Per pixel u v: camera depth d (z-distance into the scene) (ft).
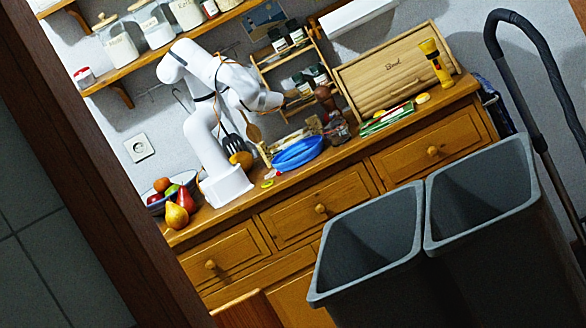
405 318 8.977
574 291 8.946
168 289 5.775
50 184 5.710
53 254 5.795
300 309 13.005
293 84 13.919
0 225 5.750
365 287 8.854
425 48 12.561
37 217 5.746
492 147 10.102
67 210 5.744
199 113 12.895
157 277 5.749
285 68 13.871
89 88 13.176
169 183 13.608
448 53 12.921
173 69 12.557
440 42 12.991
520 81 14.001
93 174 5.614
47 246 5.784
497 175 10.168
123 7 13.635
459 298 9.711
